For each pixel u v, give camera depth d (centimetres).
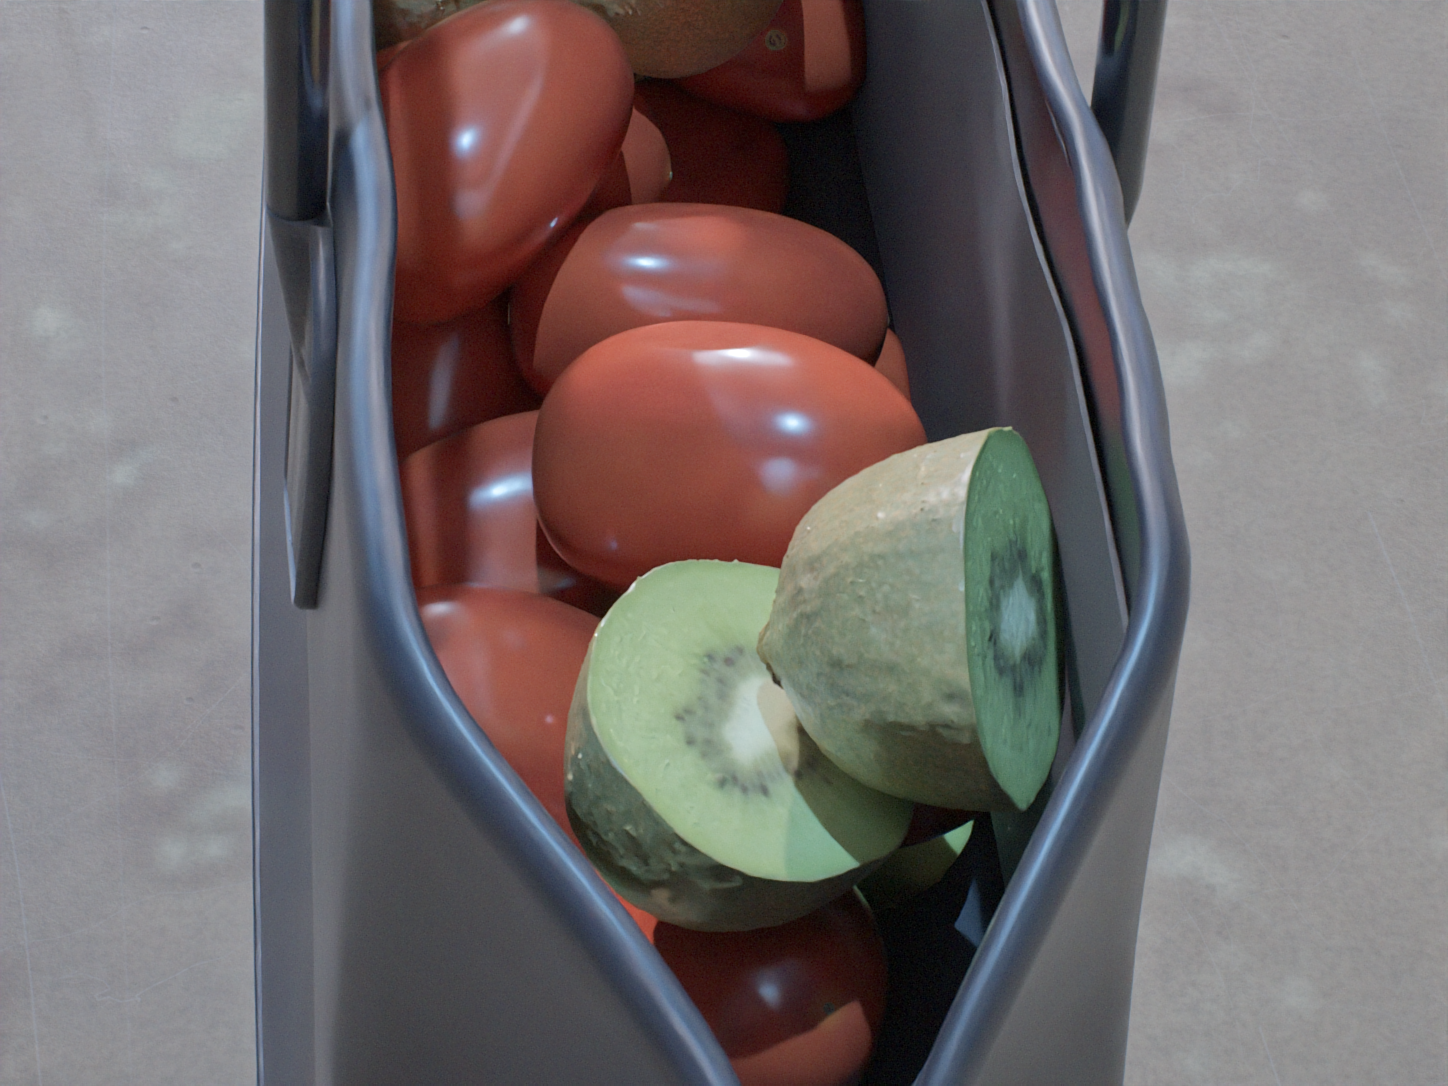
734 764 42.8
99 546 62.0
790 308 55.3
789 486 49.2
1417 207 71.0
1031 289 45.0
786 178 64.9
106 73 72.0
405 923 38.0
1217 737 60.1
